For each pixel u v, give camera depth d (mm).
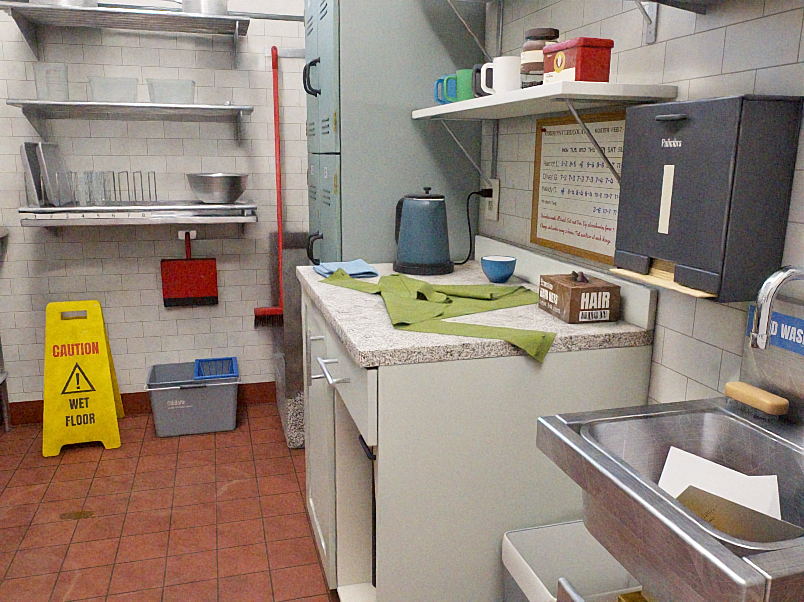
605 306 1346
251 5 2930
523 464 1286
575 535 1320
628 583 1374
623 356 1295
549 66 1307
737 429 959
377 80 1958
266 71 3005
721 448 983
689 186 1023
